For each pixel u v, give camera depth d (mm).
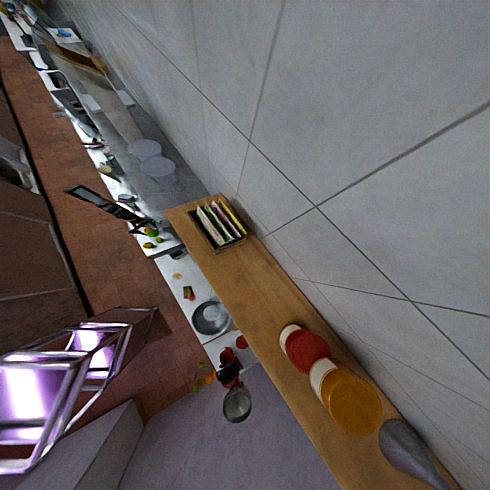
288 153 151
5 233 1270
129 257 1768
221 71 163
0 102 2216
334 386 207
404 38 64
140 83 484
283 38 100
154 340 1495
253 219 342
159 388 1365
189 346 1505
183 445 964
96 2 382
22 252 1278
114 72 799
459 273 94
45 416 683
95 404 1286
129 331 1130
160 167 592
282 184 187
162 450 988
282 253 315
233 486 701
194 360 1467
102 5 357
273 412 931
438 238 93
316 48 89
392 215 106
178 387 1381
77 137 2371
